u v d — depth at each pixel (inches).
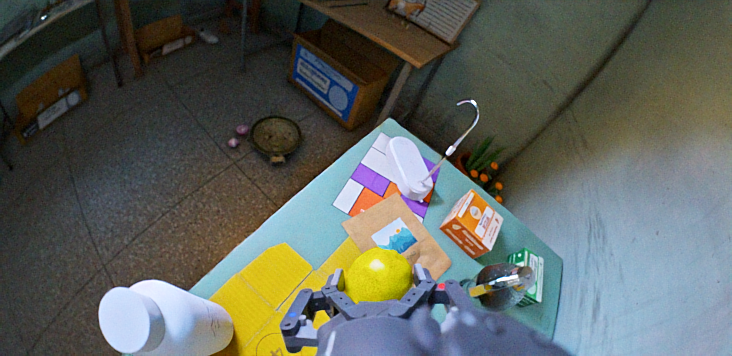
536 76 46.02
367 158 20.30
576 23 34.21
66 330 13.06
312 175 52.81
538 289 15.00
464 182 22.59
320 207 16.27
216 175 44.66
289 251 13.66
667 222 10.13
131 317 3.13
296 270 13.12
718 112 5.94
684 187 9.34
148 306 3.62
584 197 24.48
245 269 12.08
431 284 7.32
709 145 7.01
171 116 48.20
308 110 64.55
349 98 58.32
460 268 16.76
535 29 40.54
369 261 9.06
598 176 23.66
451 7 44.55
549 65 42.88
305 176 52.05
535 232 30.88
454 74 57.69
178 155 43.61
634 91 21.95
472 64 53.60
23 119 21.41
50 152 26.78
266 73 68.56
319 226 15.42
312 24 72.13
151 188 37.20
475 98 58.02
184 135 46.84
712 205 5.55
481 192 22.59
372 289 8.31
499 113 56.32
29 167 20.93
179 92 53.17
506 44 46.26
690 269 5.82
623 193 17.67
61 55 30.72
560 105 45.76
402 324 4.30
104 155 35.26
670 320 5.42
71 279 19.16
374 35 36.30
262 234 13.79
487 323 2.01
